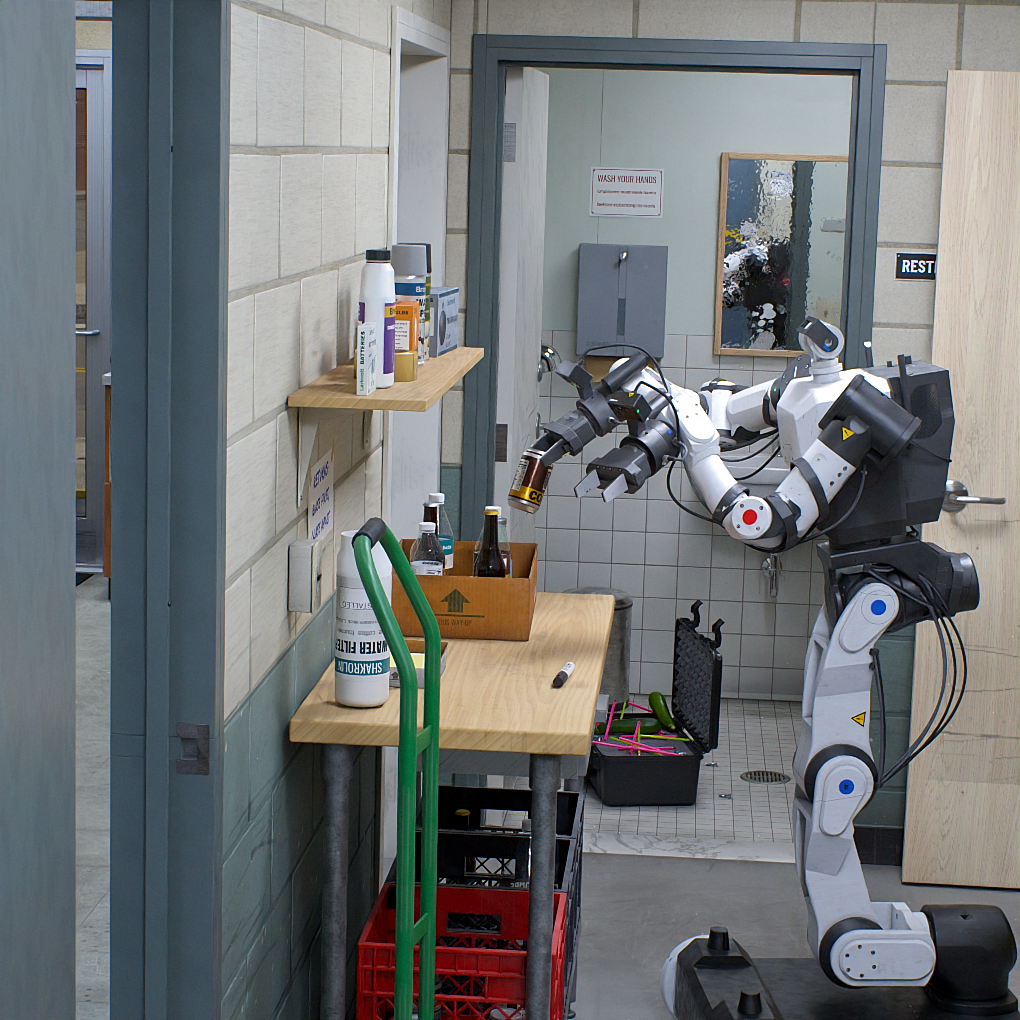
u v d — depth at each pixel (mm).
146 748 3144
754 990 4423
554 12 5814
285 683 3775
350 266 4306
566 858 4506
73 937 2242
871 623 4417
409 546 4762
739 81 7564
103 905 5571
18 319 1810
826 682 4453
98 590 9427
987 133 5594
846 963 4507
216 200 3037
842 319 5910
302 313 3788
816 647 4552
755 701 7841
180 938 3195
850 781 4450
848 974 4511
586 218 7670
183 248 3050
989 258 5638
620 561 7834
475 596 4368
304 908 4064
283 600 3725
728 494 4273
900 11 5746
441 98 5688
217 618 3131
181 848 3176
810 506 4207
